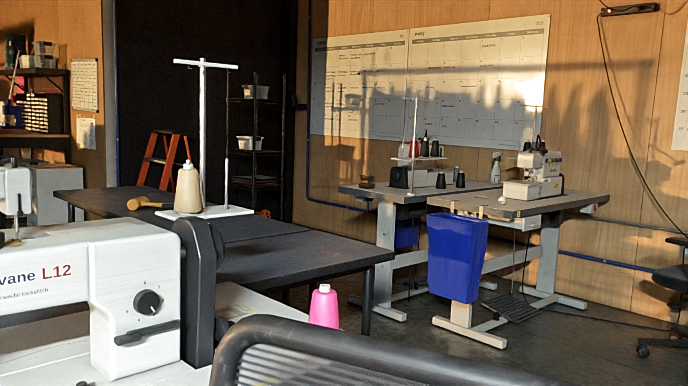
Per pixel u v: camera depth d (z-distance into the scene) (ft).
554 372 9.107
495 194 11.246
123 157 16.330
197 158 17.966
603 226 12.506
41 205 16.310
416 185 11.769
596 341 10.479
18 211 5.783
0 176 5.675
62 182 16.618
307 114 19.257
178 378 3.104
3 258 2.620
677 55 11.276
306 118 19.452
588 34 12.468
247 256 5.978
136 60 16.243
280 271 5.468
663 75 11.473
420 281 12.661
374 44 16.943
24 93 18.822
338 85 18.171
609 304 12.532
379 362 1.746
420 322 11.036
